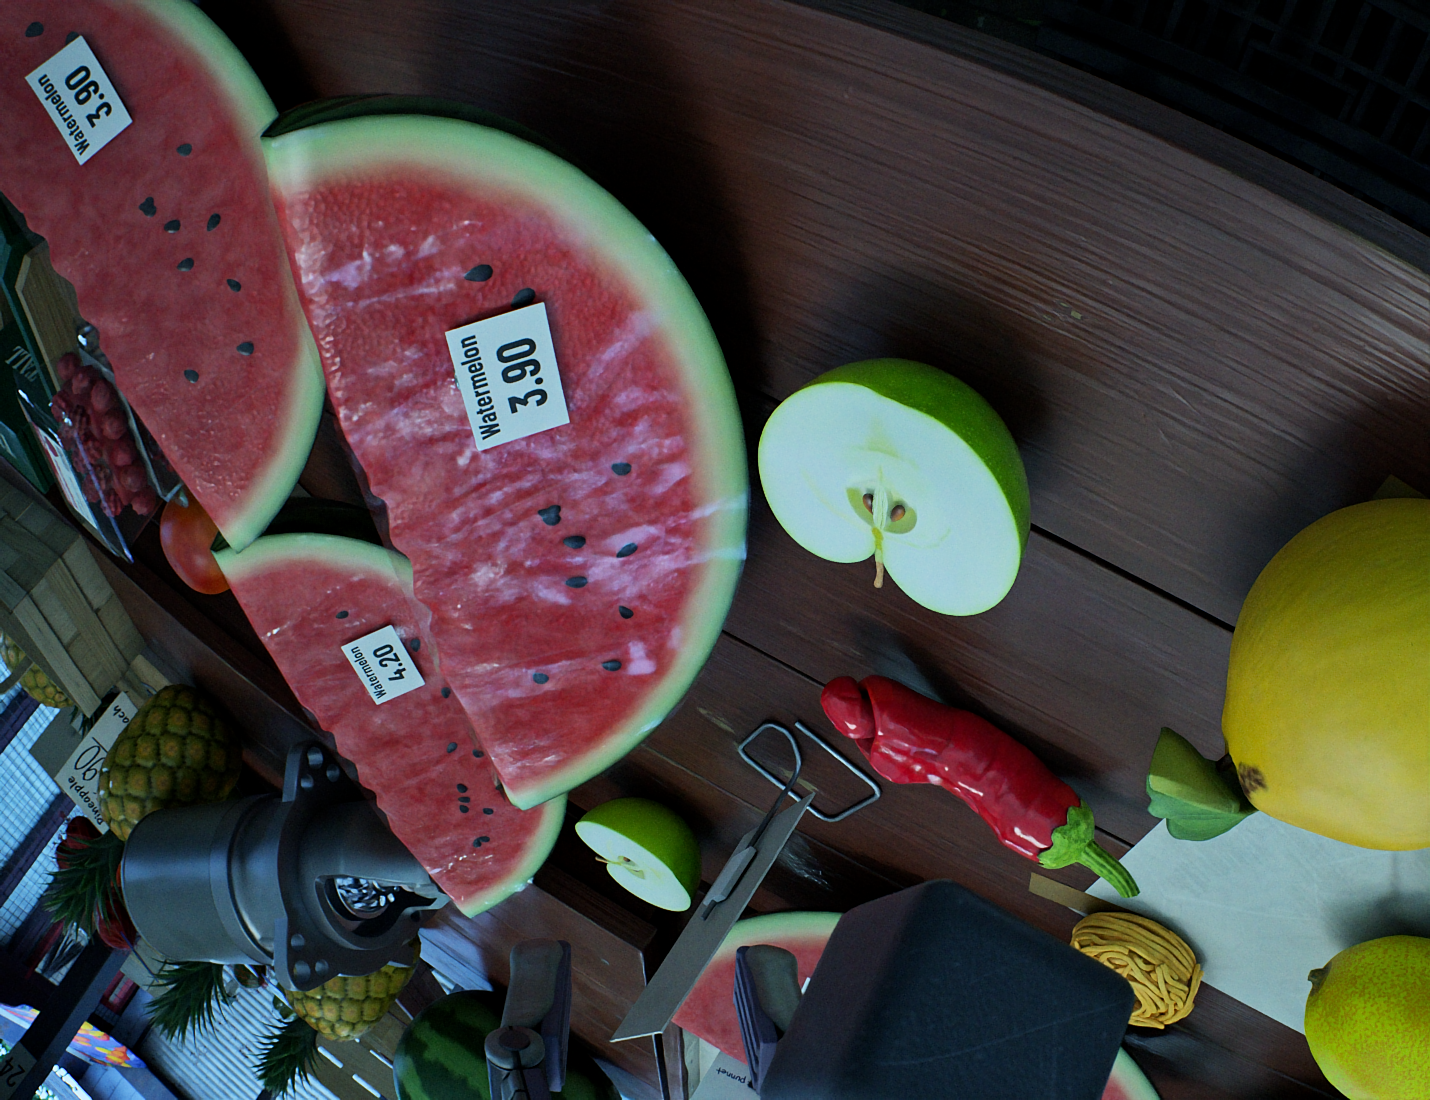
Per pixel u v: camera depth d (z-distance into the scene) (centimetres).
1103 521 33.6
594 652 38.5
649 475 34.0
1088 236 26.8
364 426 27.7
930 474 29.4
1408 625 22.4
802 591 43.0
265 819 67.0
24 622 71.0
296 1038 91.8
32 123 27.9
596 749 42.5
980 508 29.5
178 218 32.5
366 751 52.2
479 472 30.8
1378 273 23.9
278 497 39.3
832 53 25.8
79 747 92.9
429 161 23.3
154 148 30.7
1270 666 24.7
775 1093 9.5
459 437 29.7
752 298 33.3
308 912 63.9
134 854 69.4
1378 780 23.0
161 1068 554.9
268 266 35.2
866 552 32.9
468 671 36.3
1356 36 82.9
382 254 24.4
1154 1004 48.1
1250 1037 53.5
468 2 28.6
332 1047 218.3
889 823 53.3
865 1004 8.9
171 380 35.2
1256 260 25.2
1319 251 24.2
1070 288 28.2
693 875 61.5
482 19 28.9
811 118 27.6
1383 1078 36.8
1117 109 24.5
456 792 56.9
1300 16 89.3
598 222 26.9
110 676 82.6
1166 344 28.1
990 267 28.8
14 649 99.4
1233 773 28.1
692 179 30.8
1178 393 29.1
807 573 42.0
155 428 35.7
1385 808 23.4
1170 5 94.3
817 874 61.4
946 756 42.0
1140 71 95.1
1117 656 37.7
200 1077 562.5
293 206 22.1
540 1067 19.0
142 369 34.4
